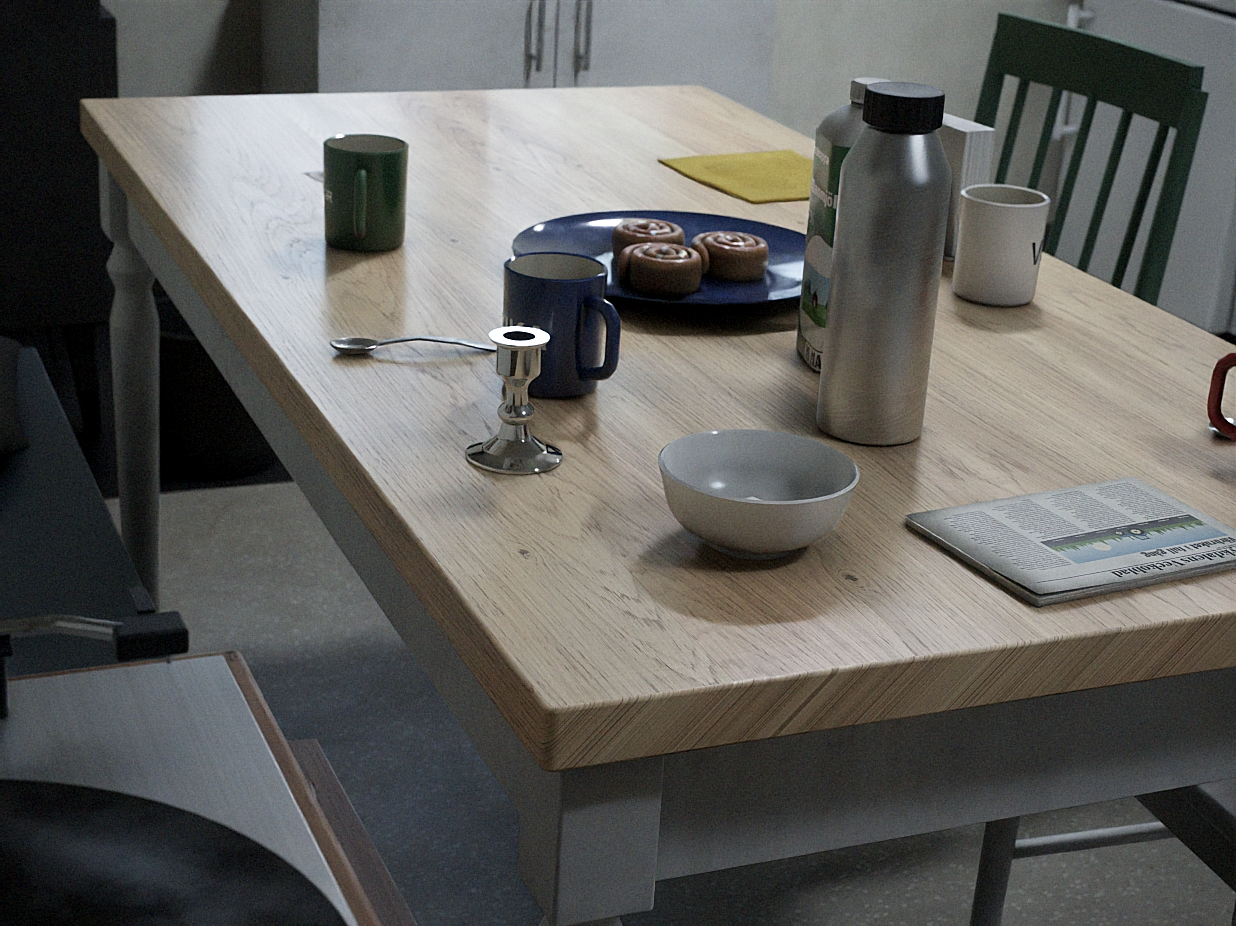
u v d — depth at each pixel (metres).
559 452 1.470
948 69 4.674
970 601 1.285
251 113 2.466
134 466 2.601
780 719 1.184
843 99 4.599
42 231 3.347
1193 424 1.618
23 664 1.753
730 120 2.588
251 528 3.191
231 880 0.727
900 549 1.354
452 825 2.423
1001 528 1.379
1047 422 1.603
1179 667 1.290
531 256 1.612
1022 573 1.310
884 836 1.300
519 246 1.904
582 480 1.435
